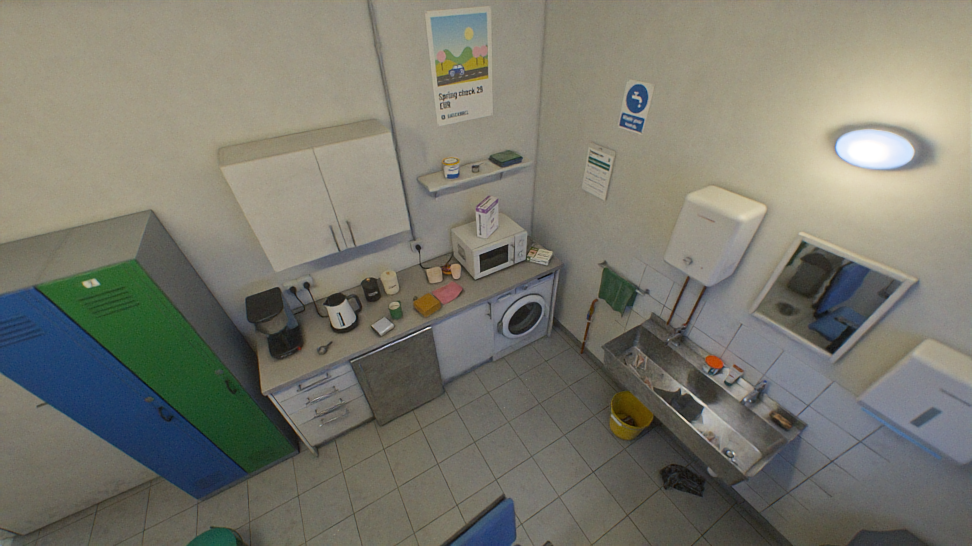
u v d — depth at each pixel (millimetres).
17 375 1432
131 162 1626
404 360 2400
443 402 2855
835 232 1354
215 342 1880
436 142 2318
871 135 1142
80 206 1621
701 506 2225
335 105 1912
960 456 1172
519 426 2674
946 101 1029
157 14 1424
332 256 2389
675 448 2503
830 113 1250
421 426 2706
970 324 1139
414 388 2631
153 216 1744
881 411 1317
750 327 1774
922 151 1101
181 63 1533
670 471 2348
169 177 1725
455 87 2182
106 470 2267
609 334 2783
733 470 1635
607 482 2353
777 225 1514
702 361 2053
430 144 2305
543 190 2875
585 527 2165
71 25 1333
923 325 1234
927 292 1197
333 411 2380
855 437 1539
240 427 2156
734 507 2213
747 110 1463
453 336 2590
